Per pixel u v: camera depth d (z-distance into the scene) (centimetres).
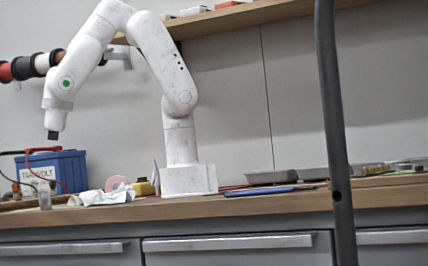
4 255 235.3
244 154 269.4
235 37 269.7
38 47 316.2
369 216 180.4
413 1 237.7
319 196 181.0
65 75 221.6
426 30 236.0
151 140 289.1
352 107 248.9
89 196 226.4
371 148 246.1
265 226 194.3
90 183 304.6
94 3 300.8
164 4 284.3
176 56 222.5
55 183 272.1
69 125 309.1
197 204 198.1
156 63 221.4
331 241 185.6
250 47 266.9
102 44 229.4
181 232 207.1
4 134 327.5
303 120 257.7
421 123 237.7
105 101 299.5
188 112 225.5
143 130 290.8
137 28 221.5
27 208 252.9
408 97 239.5
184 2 279.9
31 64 300.9
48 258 231.0
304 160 257.9
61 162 290.9
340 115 131.6
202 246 199.2
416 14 237.4
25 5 319.2
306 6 239.1
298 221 189.7
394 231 173.5
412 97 238.9
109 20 229.0
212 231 202.2
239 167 270.5
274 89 262.7
